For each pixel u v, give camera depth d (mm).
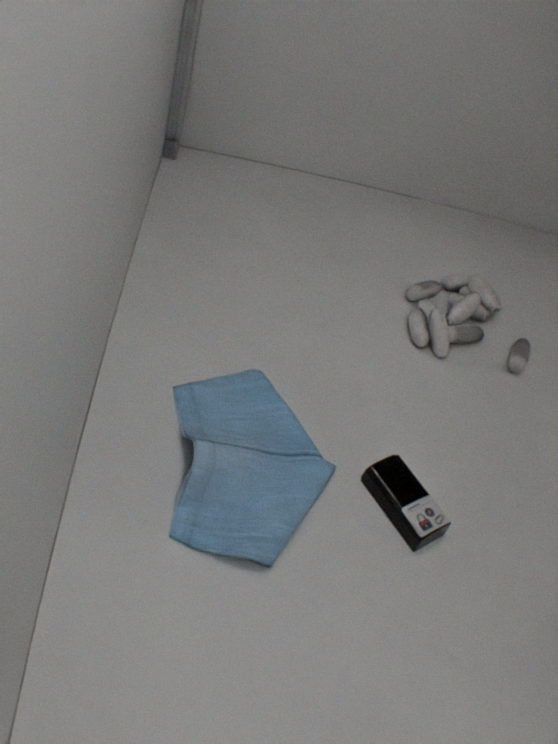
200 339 979
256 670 677
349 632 729
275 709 654
